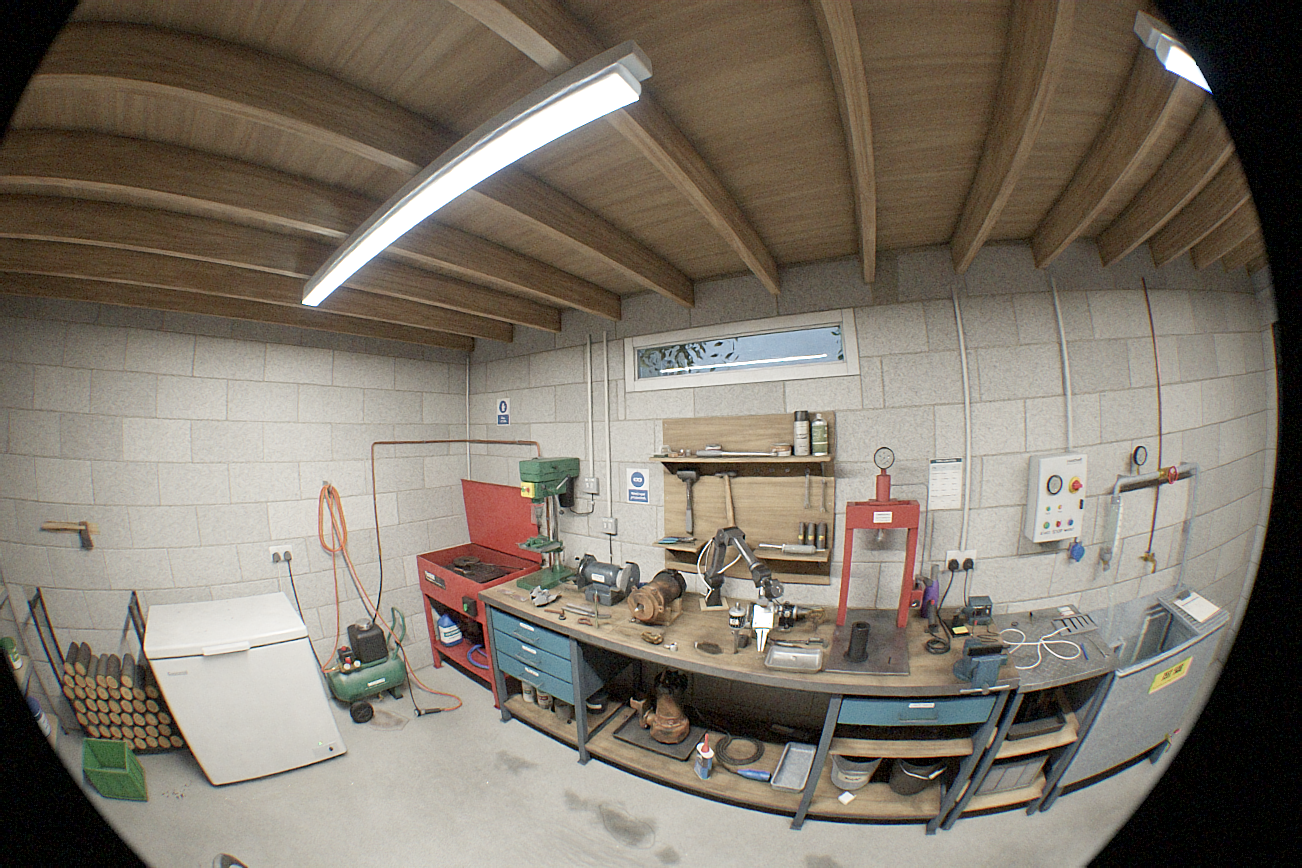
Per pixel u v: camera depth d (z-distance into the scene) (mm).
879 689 893
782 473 1717
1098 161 426
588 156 993
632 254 1518
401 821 917
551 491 2115
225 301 1467
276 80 435
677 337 2066
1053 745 416
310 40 420
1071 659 552
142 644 682
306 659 1260
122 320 951
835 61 479
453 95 699
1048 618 849
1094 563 800
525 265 1648
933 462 1356
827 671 1050
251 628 1126
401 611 2084
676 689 1547
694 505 1943
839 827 841
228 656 939
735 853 850
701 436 1945
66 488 574
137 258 793
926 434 1387
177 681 667
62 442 585
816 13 430
